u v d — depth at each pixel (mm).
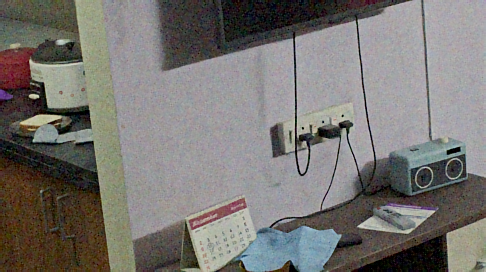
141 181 3591
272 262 3551
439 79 4177
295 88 3742
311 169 3932
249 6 3543
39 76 4303
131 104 3533
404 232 3726
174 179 3653
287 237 3745
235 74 3715
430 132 4192
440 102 4196
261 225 3856
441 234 3753
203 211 3591
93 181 3774
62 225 3958
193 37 3614
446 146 4015
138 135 3562
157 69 3563
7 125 4286
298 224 3863
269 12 3585
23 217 4226
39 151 3986
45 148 4008
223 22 3503
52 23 4834
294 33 3705
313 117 3861
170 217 3665
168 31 3564
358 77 3981
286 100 3836
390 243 3663
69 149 3976
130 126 3543
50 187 4026
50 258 4149
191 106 3646
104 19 3445
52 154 3944
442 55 4168
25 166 4131
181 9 3577
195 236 3562
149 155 3592
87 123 4222
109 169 3605
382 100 4052
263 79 3775
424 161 3975
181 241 3700
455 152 4022
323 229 3808
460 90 4239
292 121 3818
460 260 3838
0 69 4696
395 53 4052
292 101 3849
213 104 3688
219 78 3686
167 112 3604
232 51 3697
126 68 3506
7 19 5092
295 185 3906
